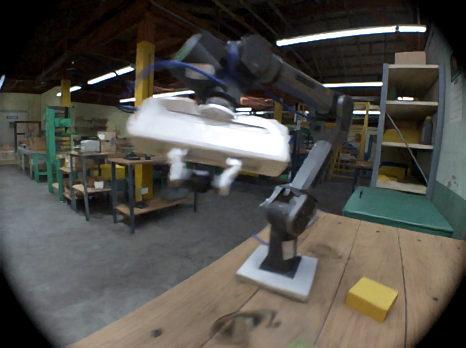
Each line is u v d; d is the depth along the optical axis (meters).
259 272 0.472
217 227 2.930
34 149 4.929
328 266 0.537
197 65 0.286
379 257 0.581
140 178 3.168
